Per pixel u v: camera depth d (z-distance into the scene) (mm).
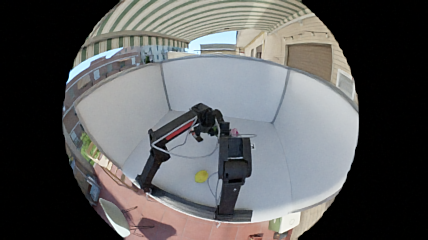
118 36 343
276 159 564
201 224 568
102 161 409
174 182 463
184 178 495
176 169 544
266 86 738
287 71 577
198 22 1048
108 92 339
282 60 1373
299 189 249
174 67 831
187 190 428
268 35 1671
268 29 1319
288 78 597
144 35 752
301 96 441
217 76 809
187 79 891
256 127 892
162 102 1017
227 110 1005
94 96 220
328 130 174
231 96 897
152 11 336
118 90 427
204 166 575
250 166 193
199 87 919
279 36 1138
